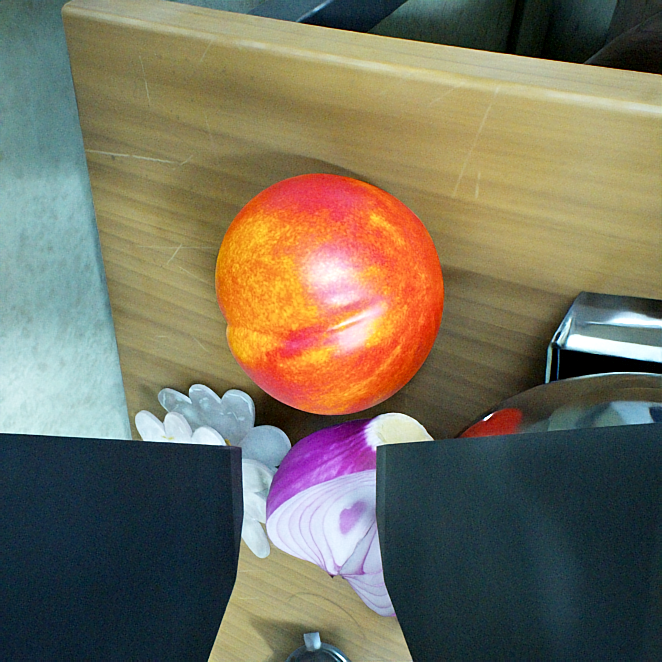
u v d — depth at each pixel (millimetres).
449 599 79
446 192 250
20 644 52
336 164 264
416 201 257
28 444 52
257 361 241
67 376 404
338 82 248
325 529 301
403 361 238
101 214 336
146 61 280
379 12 392
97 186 328
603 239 233
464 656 75
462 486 73
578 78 223
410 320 232
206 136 285
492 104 228
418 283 230
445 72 232
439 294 241
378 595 299
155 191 313
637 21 535
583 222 234
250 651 491
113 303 366
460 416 298
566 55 899
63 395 407
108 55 288
